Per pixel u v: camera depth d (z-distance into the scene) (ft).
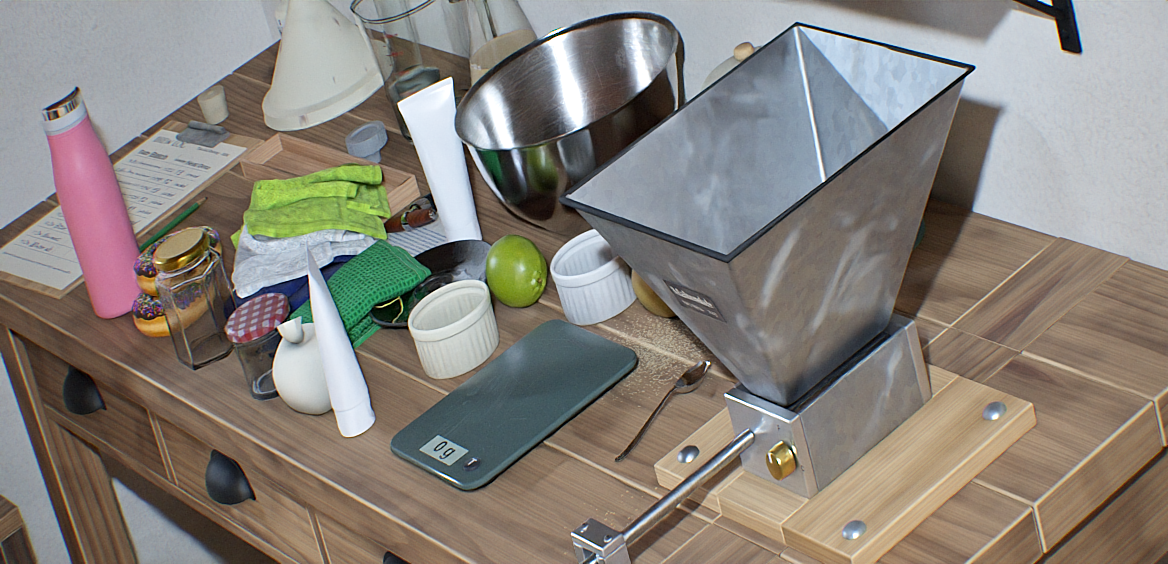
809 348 8.790
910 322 9.005
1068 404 8.915
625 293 10.388
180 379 11.226
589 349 10.113
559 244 10.995
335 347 10.240
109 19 13.973
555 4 11.996
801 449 8.831
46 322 12.113
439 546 9.582
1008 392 9.088
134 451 12.241
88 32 13.923
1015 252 9.753
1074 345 9.168
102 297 11.845
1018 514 8.549
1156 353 8.966
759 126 9.230
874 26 10.205
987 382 9.177
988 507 8.632
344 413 10.334
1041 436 8.830
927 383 9.067
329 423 10.512
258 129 12.939
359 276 11.035
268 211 11.344
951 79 8.747
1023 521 8.545
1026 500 8.594
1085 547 8.802
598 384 9.899
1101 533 8.831
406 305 10.967
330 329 10.216
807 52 9.310
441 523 9.677
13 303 12.389
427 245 11.384
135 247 11.875
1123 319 9.187
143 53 14.091
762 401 8.942
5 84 13.730
